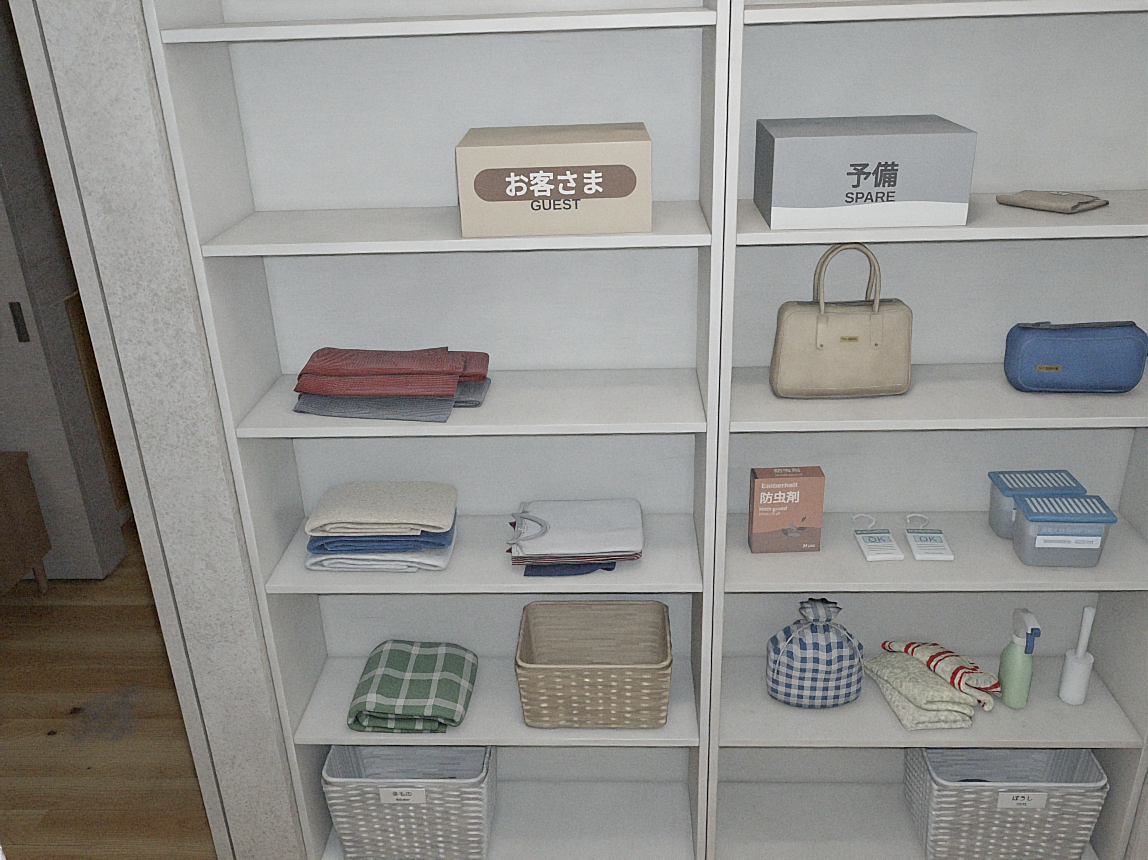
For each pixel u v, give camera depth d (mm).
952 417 1659
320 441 2012
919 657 2027
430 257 1846
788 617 2137
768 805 2261
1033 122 1703
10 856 2300
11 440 3169
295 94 1737
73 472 3207
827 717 1995
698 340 1840
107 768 2553
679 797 2291
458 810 2066
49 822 2392
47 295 3065
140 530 1753
